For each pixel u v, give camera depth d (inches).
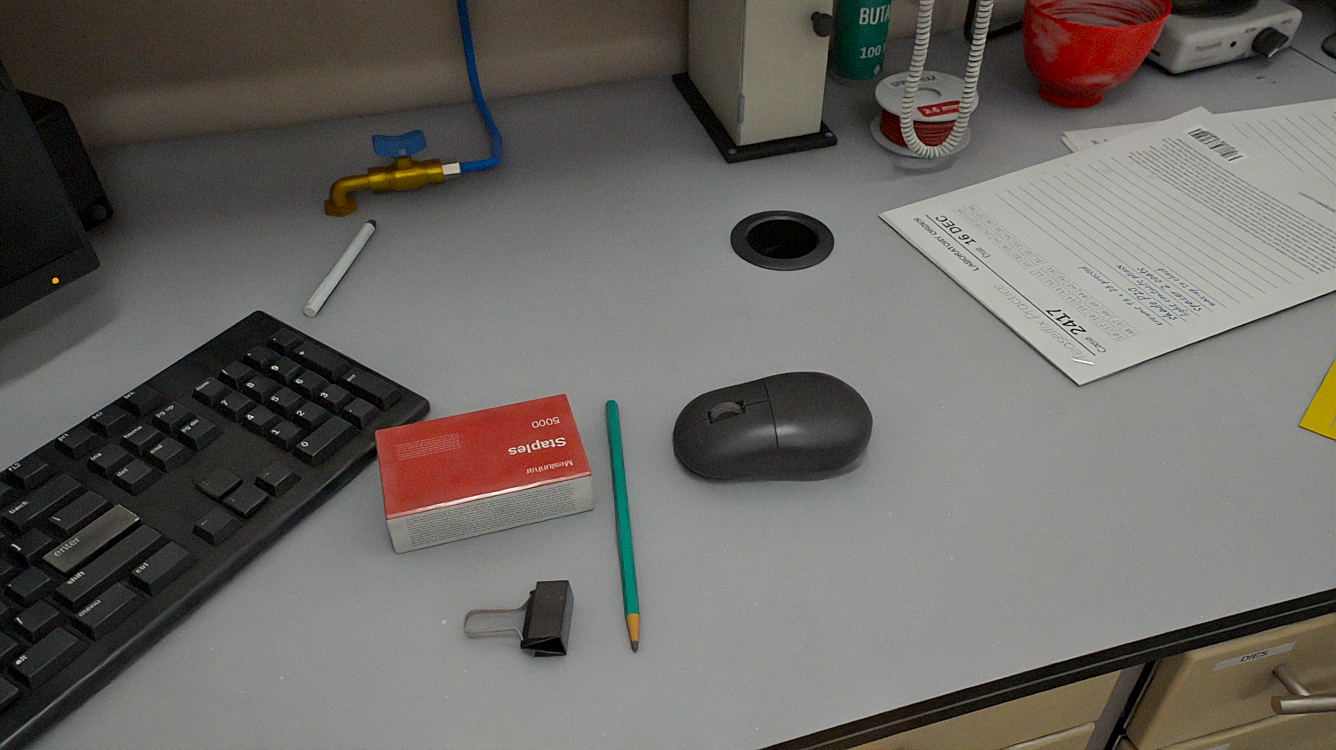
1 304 24.16
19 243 23.96
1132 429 24.77
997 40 39.59
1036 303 28.03
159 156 33.33
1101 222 30.71
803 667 20.07
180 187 32.09
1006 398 25.52
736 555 22.00
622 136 34.61
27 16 31.21
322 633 20.63
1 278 23.92
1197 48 36.41
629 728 19.15
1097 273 28.95
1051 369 26.29
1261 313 27.62
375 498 23.14
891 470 23.78
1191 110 34.64
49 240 24.47
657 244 30.19
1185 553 22.14
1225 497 23.27
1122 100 36.19
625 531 22.14
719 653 20.28
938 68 38.04
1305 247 29.65
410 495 21.62
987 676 19.97
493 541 22.27
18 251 24.00
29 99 28.57
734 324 27.56
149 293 28.36
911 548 22.16
